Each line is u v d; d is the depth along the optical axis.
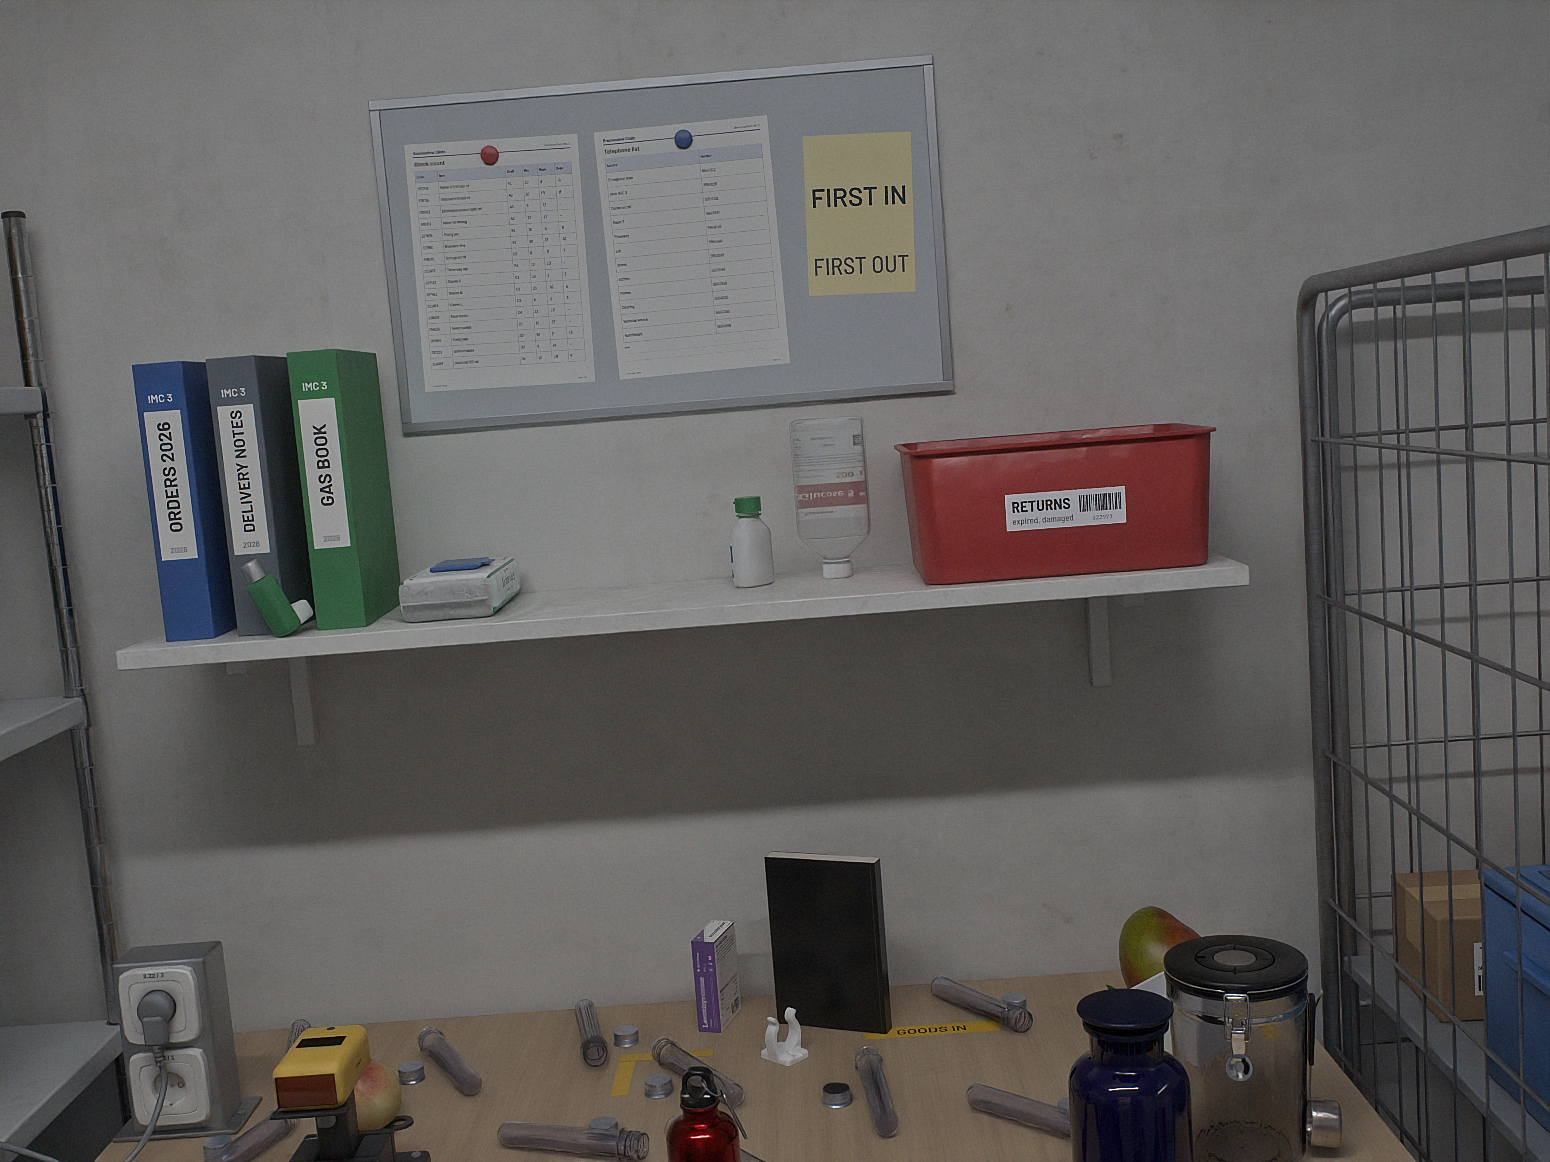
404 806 2.026
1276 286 1.936
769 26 1.905
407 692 2.009
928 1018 1.923
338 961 2.052
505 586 1.844
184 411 1.754
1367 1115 1.597
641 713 2.009
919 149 1.915
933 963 2.044
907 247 1.929
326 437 1.756
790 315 1.941
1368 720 2.000
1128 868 2.026
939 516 1.734
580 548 1.984
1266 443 1.959
